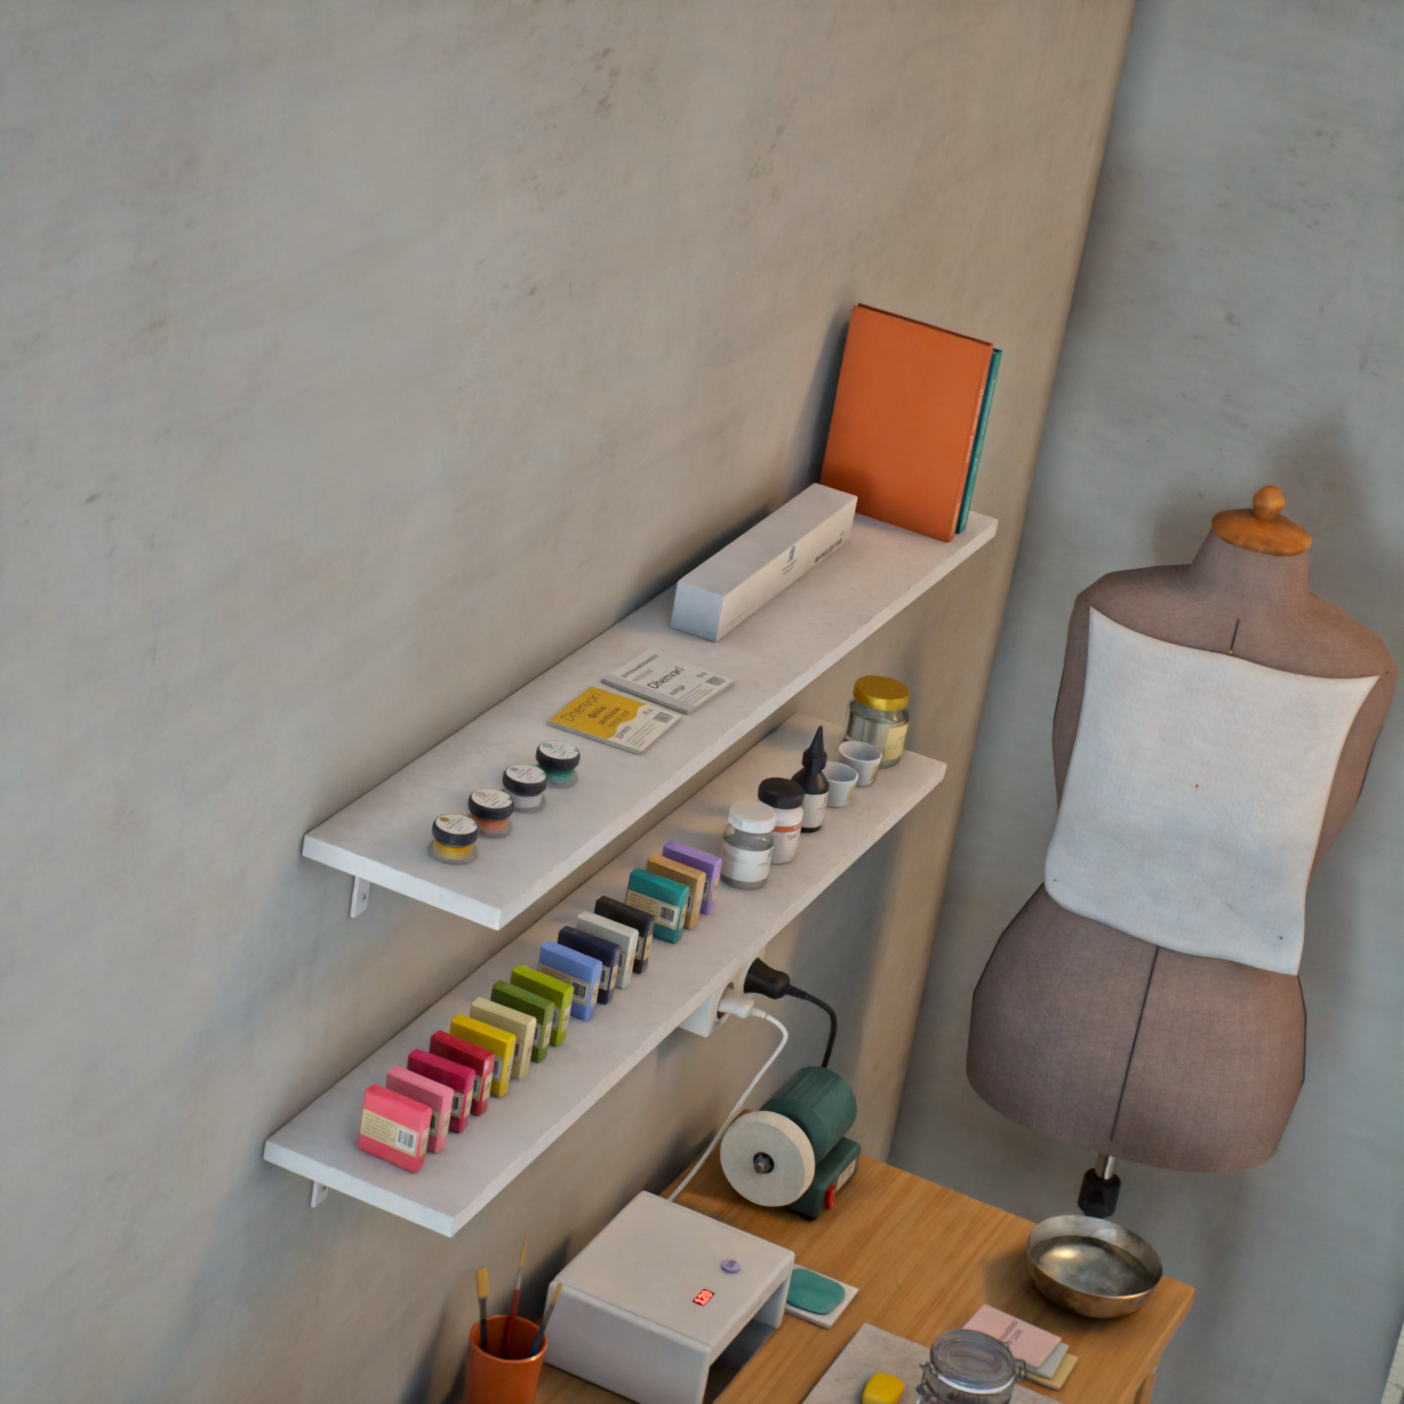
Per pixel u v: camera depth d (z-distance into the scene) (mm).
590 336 2787
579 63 2607
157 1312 2636
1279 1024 3798
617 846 3220
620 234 2777
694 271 2943
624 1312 3238
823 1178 3577
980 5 3392
